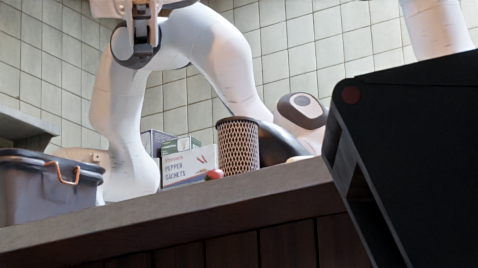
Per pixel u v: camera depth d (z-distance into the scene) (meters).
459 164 0.598
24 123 3.567
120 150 2.628
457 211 0.592
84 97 4.073
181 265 1.830
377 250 0.683
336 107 0.608
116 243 1.825
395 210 0.593
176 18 2.449
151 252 1.868
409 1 2.362
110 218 1.754
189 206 1.680
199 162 3.828
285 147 1.846
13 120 3.541
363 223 0.688
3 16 3.804
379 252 0.683
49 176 1.996
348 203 0.691
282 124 2.287
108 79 2.577
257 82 4.021
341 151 0.645
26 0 3.916
